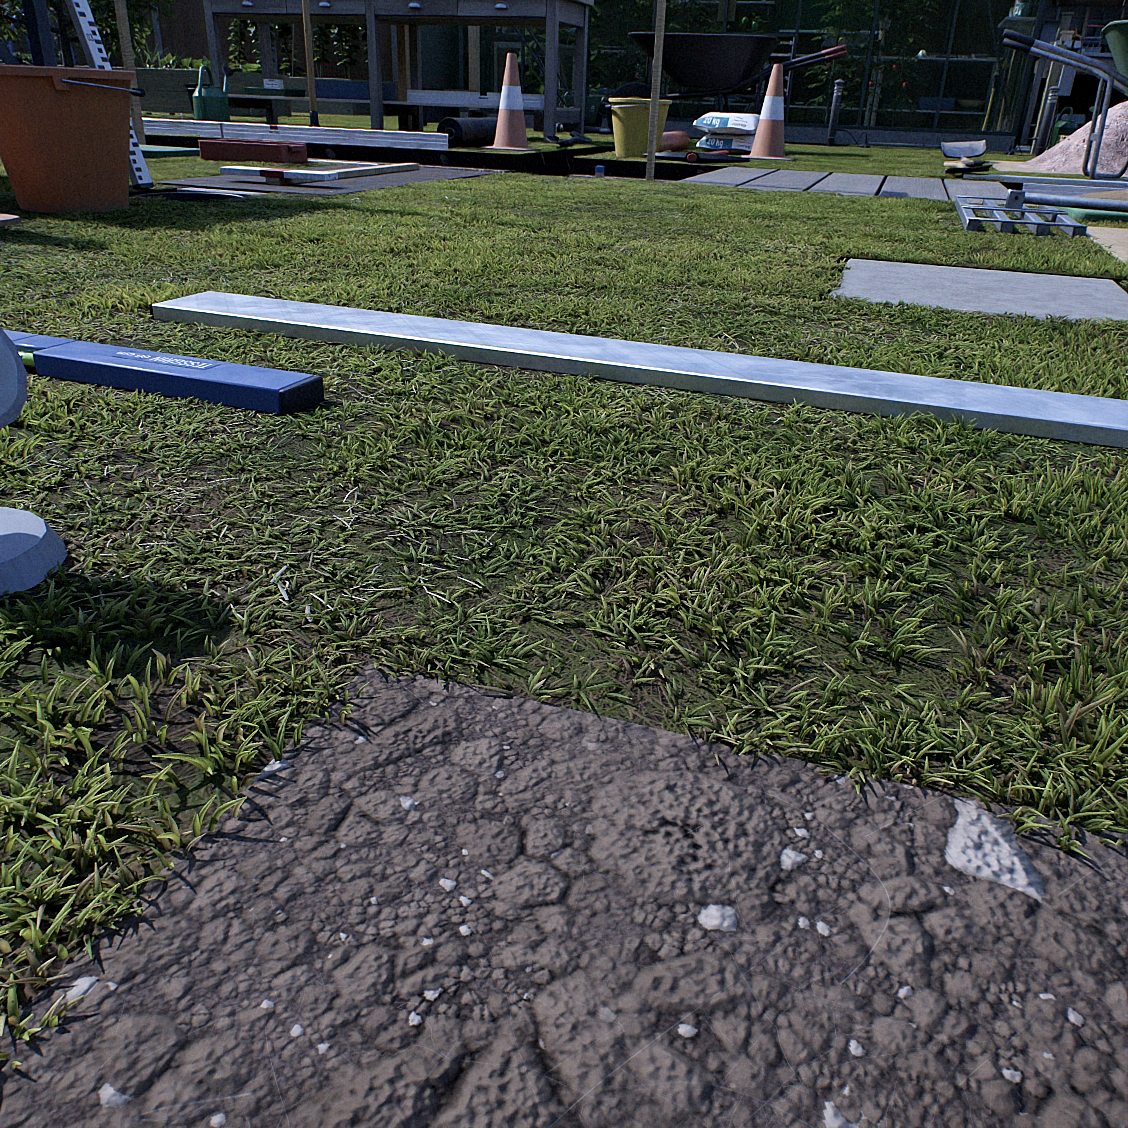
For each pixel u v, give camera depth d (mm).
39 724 389
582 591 518
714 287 1416
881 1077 266
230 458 694
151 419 754
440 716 414
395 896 320
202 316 1069
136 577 510
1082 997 293
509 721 413
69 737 390
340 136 5023
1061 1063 272
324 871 329
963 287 1509
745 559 570
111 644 458
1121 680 451
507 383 885
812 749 393
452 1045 271
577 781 378
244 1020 276
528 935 307
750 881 332
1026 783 387
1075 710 408
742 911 320
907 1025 282
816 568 543
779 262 1673
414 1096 256
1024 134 9974
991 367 1016
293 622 483
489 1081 261
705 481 669
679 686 442
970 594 538
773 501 627
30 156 1874
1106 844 356
